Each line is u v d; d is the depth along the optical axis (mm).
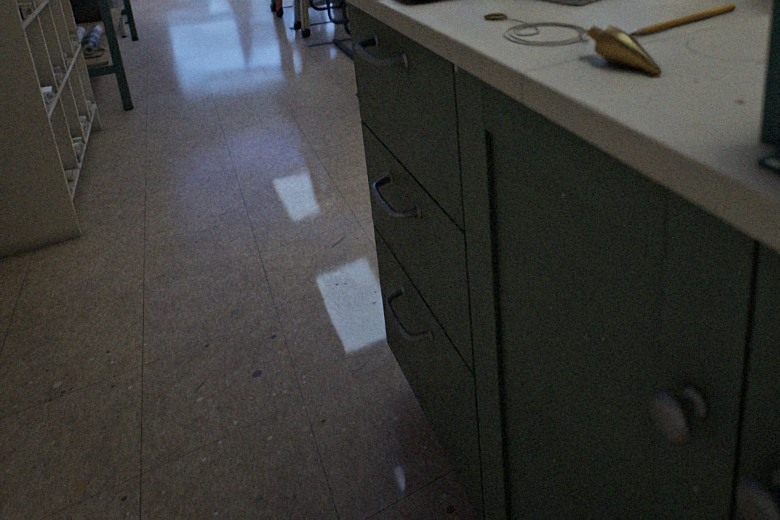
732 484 405
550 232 579
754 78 473
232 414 1242
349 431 1191
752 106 420
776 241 309
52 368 1383
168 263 1749
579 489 623
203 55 3868
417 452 1142
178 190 2166
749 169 335
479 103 651
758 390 368
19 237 1822
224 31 4473
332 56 3714
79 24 3745
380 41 934
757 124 391
